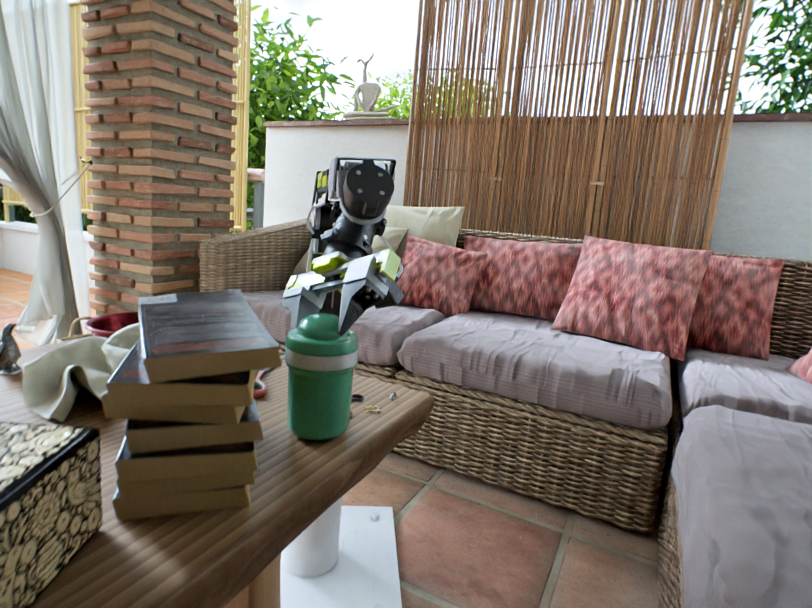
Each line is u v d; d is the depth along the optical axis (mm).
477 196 2374
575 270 1872
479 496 1482
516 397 1446
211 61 2102
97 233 2140
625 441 1312
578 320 1744
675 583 862
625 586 1156
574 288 1811
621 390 1300
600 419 1353
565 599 1101
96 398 661
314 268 628
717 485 791
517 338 1632
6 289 3807
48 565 341
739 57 1778
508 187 2311
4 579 299
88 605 334
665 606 943
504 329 1746
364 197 600
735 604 551
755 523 673
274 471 519
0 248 4677
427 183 2439
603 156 2096
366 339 1666
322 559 1093
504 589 1116
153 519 427
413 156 2440
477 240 2124
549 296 1903
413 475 1572
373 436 622
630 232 2144
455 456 1559
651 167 1992
